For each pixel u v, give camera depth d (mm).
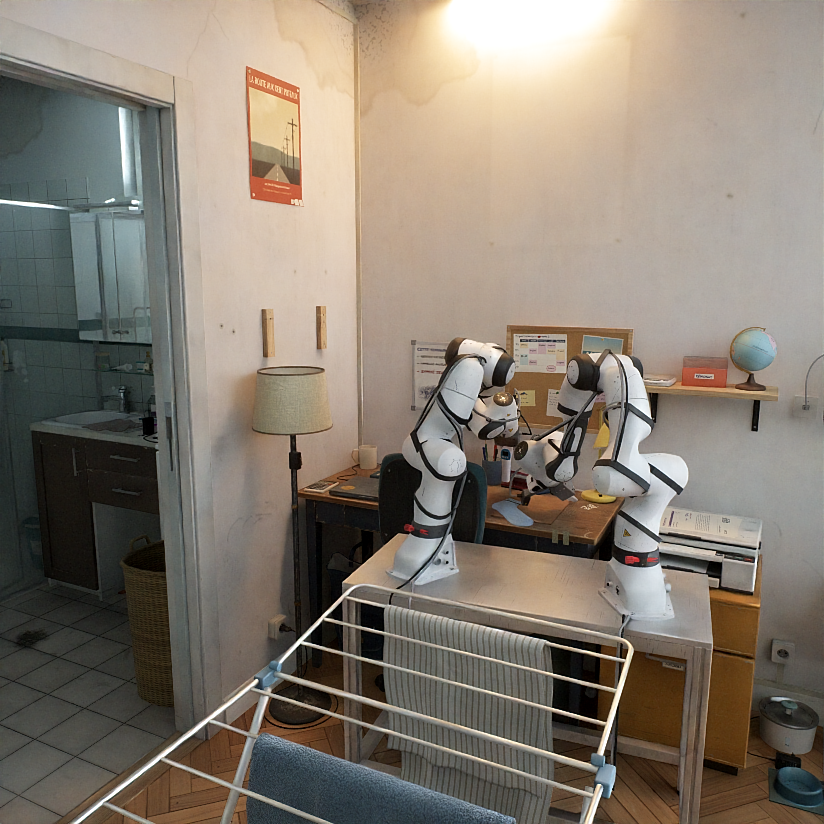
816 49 2226
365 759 2125
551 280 2707
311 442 2863
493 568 2109
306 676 2824
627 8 2445
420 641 1159
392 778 881
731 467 2528
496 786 1241
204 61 2175
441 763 1237
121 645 3051
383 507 2481
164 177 2113
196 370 2228
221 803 2138
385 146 2922
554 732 2280
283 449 2697
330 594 3089
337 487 2733
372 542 3200
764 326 2412
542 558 2186
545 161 2647
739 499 2533
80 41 1791
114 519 3501
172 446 2254
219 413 2362
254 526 2577
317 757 921
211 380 2315
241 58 2320
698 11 2352
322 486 2769
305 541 2881
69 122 3682
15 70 1731
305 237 2714
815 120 2257
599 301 2640
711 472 2560
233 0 2265
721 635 2167
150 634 2562
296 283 2687
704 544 2263
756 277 2399
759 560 2448
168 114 2070
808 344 2362
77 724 2509
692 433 2568
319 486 2772
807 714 2426
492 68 2680
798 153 2291
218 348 2333
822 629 2479
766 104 2308
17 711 2583
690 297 2500
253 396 2513
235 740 2430
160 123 2089
